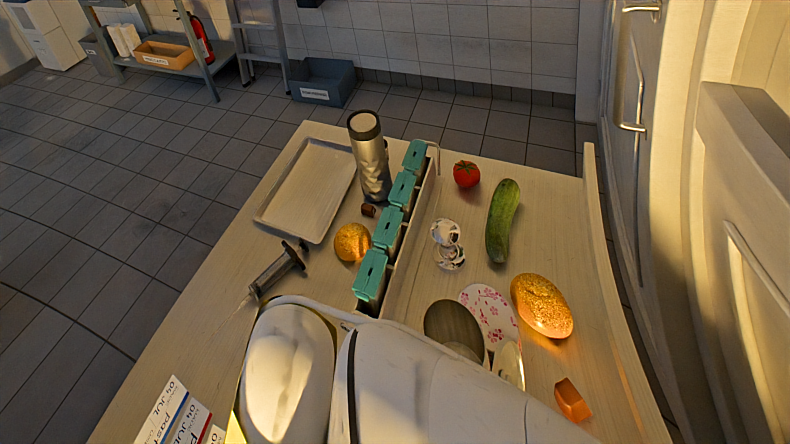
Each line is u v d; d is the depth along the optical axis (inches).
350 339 13.19
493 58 90.47
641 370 22.67
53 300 76.10
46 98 138.89
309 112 103.90
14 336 73.83
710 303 36.88
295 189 39.55
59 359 68.59
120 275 76.03
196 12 130.72
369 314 27.78
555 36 82.07
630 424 24.70
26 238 89.14
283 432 13.07
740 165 25.15
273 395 13.30
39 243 87.06
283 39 108.26
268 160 92.59
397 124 93.98
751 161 24.11
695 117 30.22
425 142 37.65
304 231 35.48
